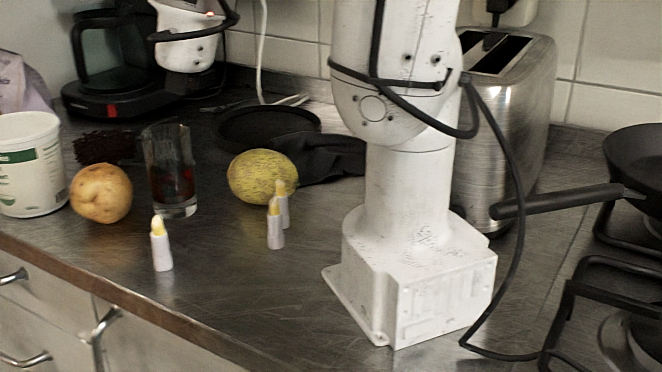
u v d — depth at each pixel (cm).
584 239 69.3
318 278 63.6
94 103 102.9
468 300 55.0
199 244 69.5
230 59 122.8
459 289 53.8
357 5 36.7
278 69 117.2
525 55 70.3
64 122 104.4
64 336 83.9
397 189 52.2
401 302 51.3
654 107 84.3
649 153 77.8
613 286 61.3
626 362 51.1
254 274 64.2
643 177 73.1
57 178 75.4
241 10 116.3
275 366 53.0
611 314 57.0
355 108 40.2
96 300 74.7
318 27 108.5
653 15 80.0
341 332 56.0
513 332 56.0
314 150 89.7
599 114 88.6
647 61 82.5
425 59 37.2
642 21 80.9
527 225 73.2
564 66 88.6
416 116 38.7
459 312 55.2
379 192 53.5
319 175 84.5
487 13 87.1
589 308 58.1
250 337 54.9
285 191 71.0
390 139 41.2
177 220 74.4
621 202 77.2
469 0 92.1
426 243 54.8
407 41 36.6
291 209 76.8
